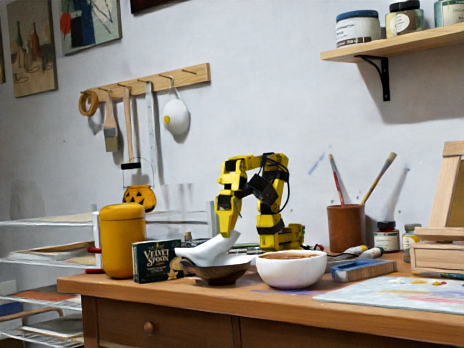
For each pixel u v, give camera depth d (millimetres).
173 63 2428
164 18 2447
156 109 2506
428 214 1788
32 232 3153
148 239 2582
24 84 3088
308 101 2031
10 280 3316
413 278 1354
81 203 2871
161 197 2516
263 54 2140
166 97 2465
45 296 2327
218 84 2282
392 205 1858
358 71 1908
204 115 2336
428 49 1755
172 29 2421
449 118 1734
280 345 1295
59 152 2962
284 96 2092
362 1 1887
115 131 2611
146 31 2518
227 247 1558
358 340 1174
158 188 2525
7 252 3321
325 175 2004
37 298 2299
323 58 1791
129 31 2586
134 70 2580
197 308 1382
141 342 1586
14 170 3231
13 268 3290
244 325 1357
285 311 1223
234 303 1309
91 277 1706
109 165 2722
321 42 1987
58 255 2257
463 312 1046
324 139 1999
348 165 1947
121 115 2650
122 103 2642
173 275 1581
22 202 3195
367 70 1888
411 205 1820
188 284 1498
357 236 1828
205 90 2326
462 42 1686
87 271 1689
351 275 1400
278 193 1635
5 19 3199
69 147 2907
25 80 3080
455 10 1618
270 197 1511
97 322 1701
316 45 2000
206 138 2336
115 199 2709
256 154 2184
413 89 1797
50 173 3020
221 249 1530
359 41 1754
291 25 2059
